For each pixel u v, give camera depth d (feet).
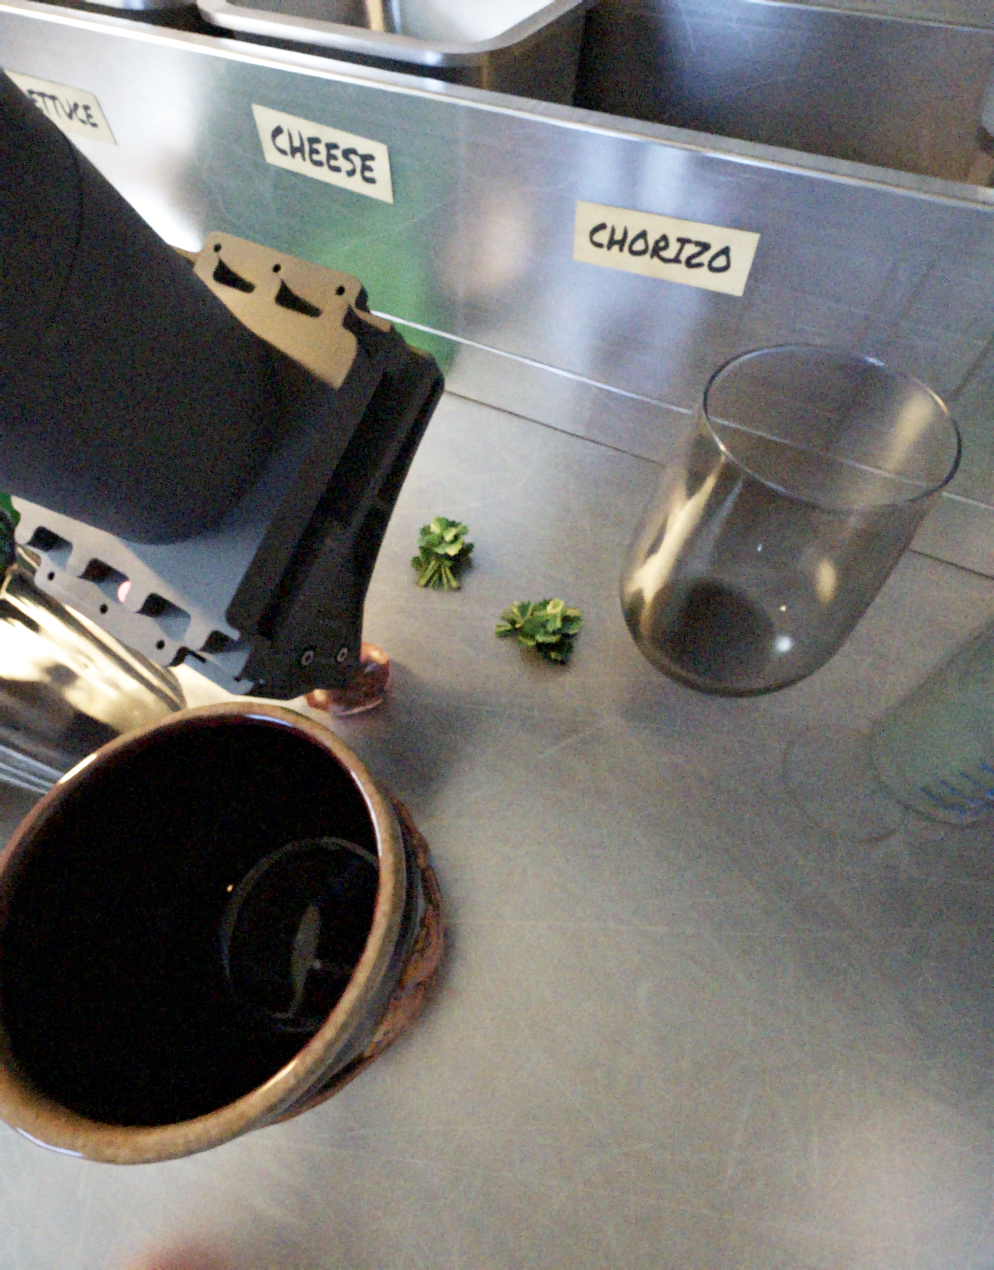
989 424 0.717
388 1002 0.409
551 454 1.016
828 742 0.742
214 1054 0.501
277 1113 0.316
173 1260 0.502
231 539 0.399
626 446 1.004
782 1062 0.572
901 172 0.607
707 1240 0.508
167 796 0.478
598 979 0.609
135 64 0.886
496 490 0.971
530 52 0.869
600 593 0.863
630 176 0.694
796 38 0.948
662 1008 0.596
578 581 0.874
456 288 0.922
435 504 0.956
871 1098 0.558
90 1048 0.383
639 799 0.706
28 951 0.377
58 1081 0.336
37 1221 0.515
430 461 1.007
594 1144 0.541
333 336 0.398
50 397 0.274
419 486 0.977
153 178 1.041
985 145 0.622
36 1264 0.501
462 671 0.796
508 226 0.808
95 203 0.269
